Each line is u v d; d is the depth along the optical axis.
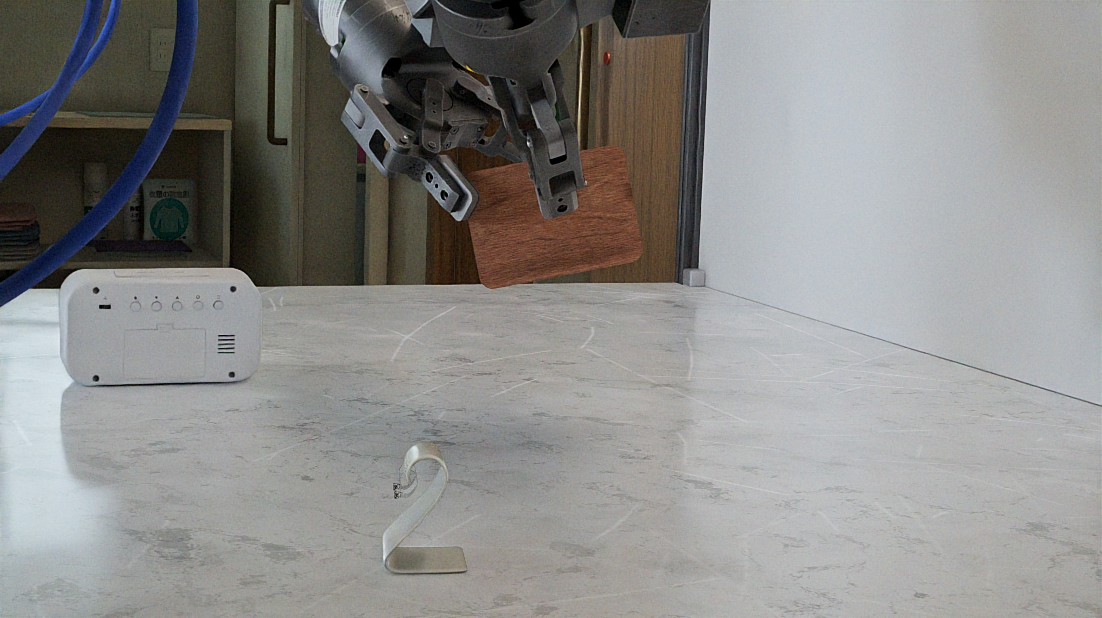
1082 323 1.199
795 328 1.510
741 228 1.712
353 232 4.156
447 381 1.192
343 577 0.722
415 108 1.030
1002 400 1.191
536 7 0.844
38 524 0.787
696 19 0.893
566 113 0.922
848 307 1.512
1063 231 1.218
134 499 0.839
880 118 1.455
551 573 0.739
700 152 1.791
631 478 0.921
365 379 1.189
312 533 0.789
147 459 0.925
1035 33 1.245
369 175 3.296
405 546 0.773
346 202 4.139
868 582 0.741
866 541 0.808
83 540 0.763
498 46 0.859
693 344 1.398
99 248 4.353
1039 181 1.244
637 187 2.044
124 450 0.944
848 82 1.505
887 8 1.441
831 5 1.531
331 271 4.151
